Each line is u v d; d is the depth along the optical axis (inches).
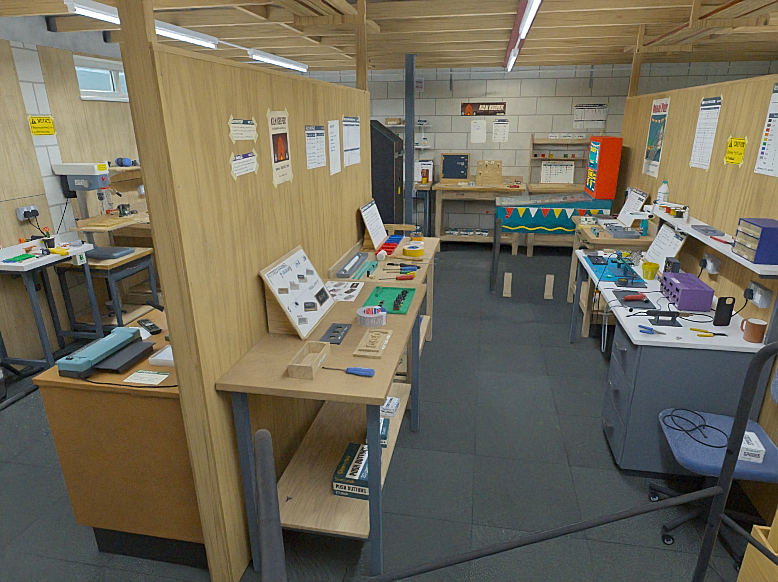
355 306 93.90
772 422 88.25
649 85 246.71
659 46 159.76
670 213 129.90
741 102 105.38
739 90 106.51
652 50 160.46
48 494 96.63
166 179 56.04
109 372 73.84
